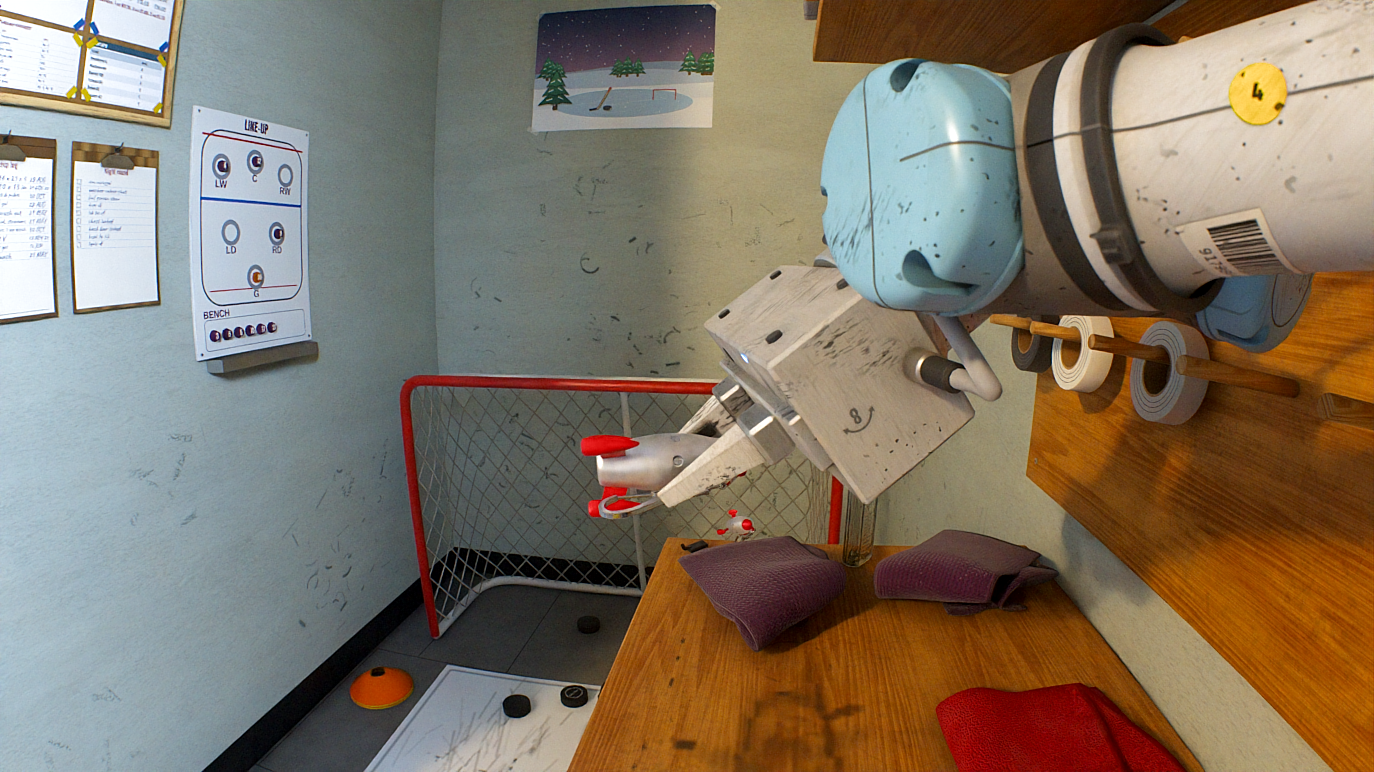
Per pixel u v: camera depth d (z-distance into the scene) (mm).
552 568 2304
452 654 1786
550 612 2085
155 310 992
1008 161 116
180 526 1060
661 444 257
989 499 965
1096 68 96
